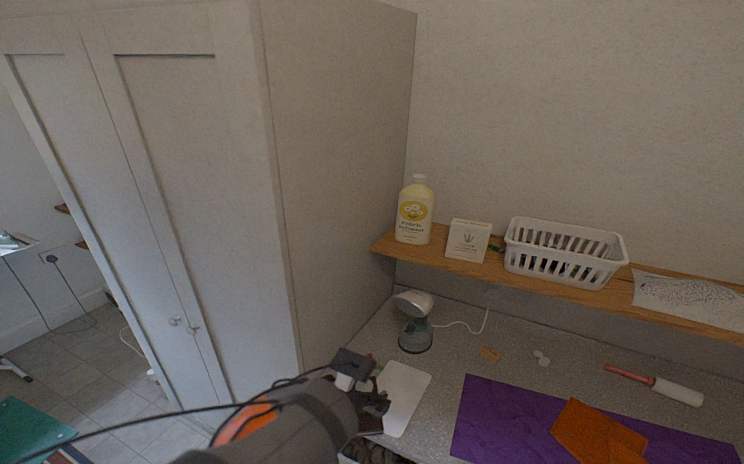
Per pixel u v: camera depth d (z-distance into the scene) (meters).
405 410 0.956
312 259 0.829
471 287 1.279
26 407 1.785
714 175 0.805
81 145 0.893
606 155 0.883
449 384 1.041
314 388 0.456
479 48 0.893
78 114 0.827
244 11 0.488
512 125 0.948
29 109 0.907
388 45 0.835
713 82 0.730
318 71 0.646
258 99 0.553
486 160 1.028
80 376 1.982
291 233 0.727
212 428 1.630
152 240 0.955
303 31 0.583
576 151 0.909
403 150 1.107
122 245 1.080
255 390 1.172
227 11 0.500
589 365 1.112
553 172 0.960
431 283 1.355
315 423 0.398
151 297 1.182
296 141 0.653
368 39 0.755
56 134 0.924
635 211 0.915
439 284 1.340
